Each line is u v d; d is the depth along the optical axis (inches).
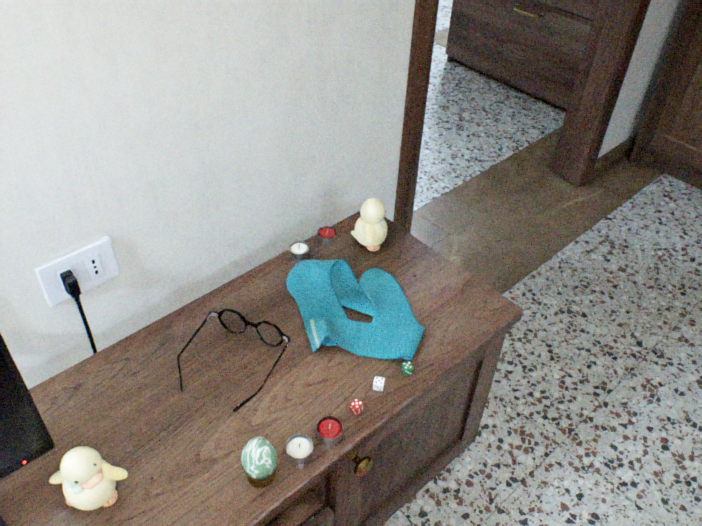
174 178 41.31
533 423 61.77
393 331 42.96
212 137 41.71
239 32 38.97
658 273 78.25
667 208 88.14
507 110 106.78
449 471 57.67
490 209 86.54
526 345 68.98
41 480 34.60
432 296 45.98
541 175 92.98
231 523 33.23
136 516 33.32
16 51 30.86
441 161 94.76
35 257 37.35
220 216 45.88
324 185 52.11
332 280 46.62
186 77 38.05
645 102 92.30
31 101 32.57
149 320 46.39
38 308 39.31
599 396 64.36
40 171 34.83
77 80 33.64
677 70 84.88
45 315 39.94
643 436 61.09
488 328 43.89
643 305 74.09
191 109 39.47
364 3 44.79
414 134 56.45
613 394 64.60
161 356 41.11
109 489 33.05
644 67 85.33
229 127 42.24
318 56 44.40
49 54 31.98
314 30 42.94
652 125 90.68
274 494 34.48
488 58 111.40
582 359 67.82
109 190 38.44
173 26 35.79
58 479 32.73
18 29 30.42
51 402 38.27
